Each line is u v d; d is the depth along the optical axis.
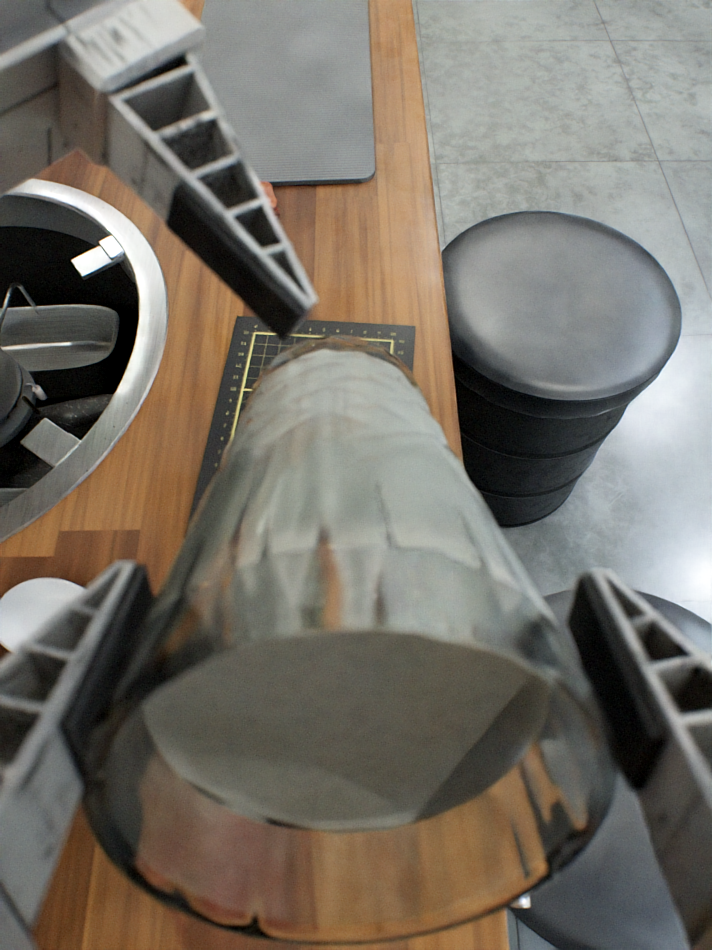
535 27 1.916
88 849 0.301
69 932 0.285
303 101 0.566
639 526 1.139
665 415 1.247
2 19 0.094
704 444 1.214
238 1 0.655
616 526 1.141
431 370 0.428
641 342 0.776
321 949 0.280
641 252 0.850
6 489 0.525
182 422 0.414
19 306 0.650
